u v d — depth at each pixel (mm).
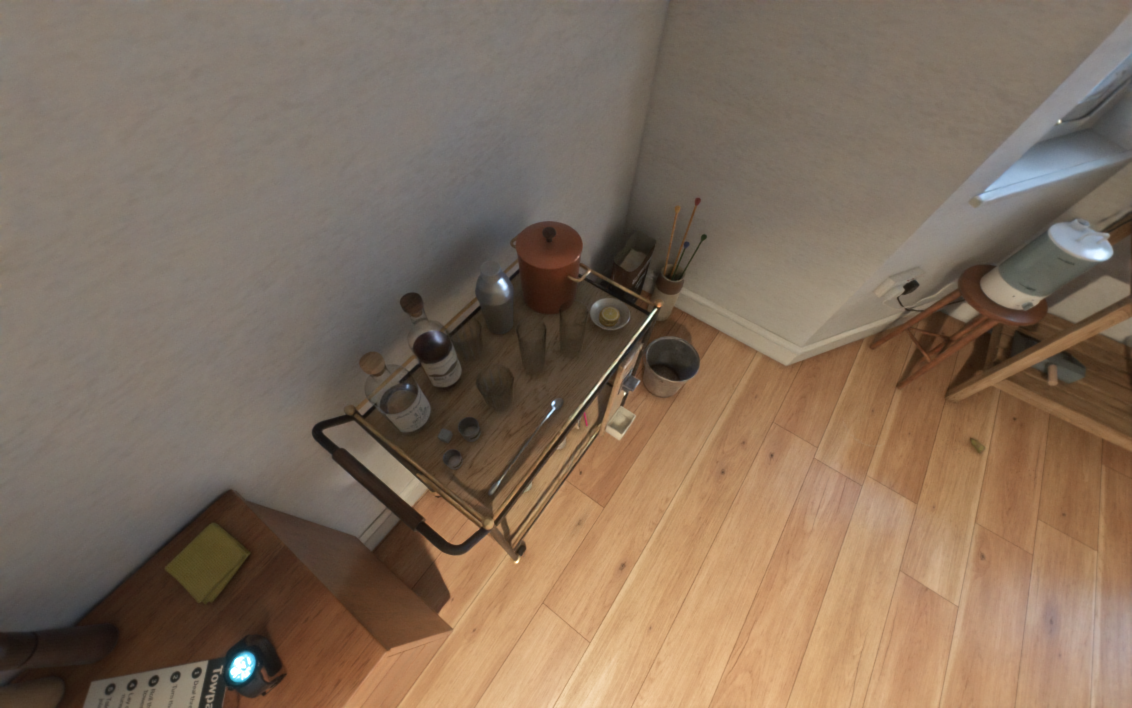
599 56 1056
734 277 1744
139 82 427
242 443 777
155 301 541
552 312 1066
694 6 1166
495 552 1479
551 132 1059
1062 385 1610
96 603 703
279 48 507
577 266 970
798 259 1516
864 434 1737
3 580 567
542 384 971
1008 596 1439
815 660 1335
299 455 923
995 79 931
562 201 1299
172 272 539
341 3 535
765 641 1358
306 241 669
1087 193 1498
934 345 1976
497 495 840
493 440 899
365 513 1320
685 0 1169
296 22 507
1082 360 1672
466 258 1045
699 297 1934
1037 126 989
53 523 581
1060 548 1522
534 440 901
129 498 653
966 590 1446
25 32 356
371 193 721
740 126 1315
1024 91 918
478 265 1106
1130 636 1385
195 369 631
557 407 940
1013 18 858
